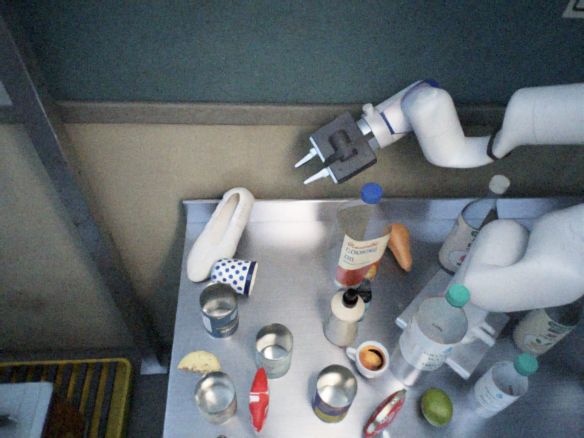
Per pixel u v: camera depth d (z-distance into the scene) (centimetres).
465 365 98.4
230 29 82.8
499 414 93.7
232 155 106.7
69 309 157.3
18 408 127.5
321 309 105.2
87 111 93.1
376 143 86.4
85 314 160.8
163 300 157.2
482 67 92.9
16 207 115.5
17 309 154.9
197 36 83.4
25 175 107.2
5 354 179.8
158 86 91.0
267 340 96.6
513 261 77.2
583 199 121.5
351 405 92.8
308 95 95.0
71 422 144.3
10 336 169.9
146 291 151.7
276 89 93.3
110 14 79.2
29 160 103.7
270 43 85.5
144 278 145.5
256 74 90.3
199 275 105.8
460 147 81.4
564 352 102.9
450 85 95.8
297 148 106.3
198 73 89.3
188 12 79.9
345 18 82.7
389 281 111.0
